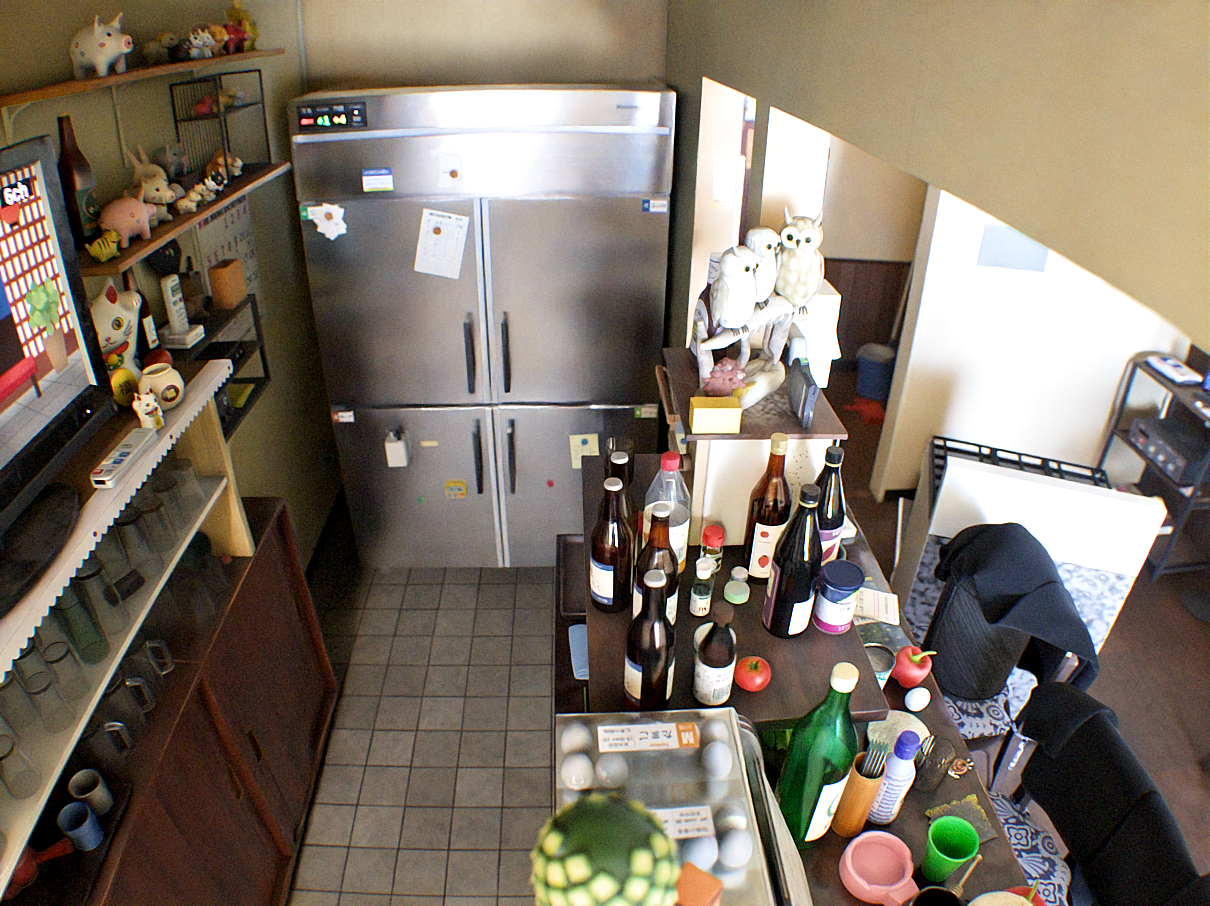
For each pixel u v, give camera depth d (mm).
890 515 3669
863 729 1408
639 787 983
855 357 5058
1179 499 3525
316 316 2468
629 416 2764
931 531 2198
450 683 2689
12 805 922
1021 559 1611
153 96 1730
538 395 2693
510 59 2912
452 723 2533
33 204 989
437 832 2164
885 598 1715
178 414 1381
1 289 931
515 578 3204
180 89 1870
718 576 1443
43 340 1044
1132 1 427
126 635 1259
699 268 2457
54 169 1020
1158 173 432
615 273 2477
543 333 2570
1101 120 484
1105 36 463
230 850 1616
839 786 1095
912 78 794
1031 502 2043
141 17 1607
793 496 1447
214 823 1554
